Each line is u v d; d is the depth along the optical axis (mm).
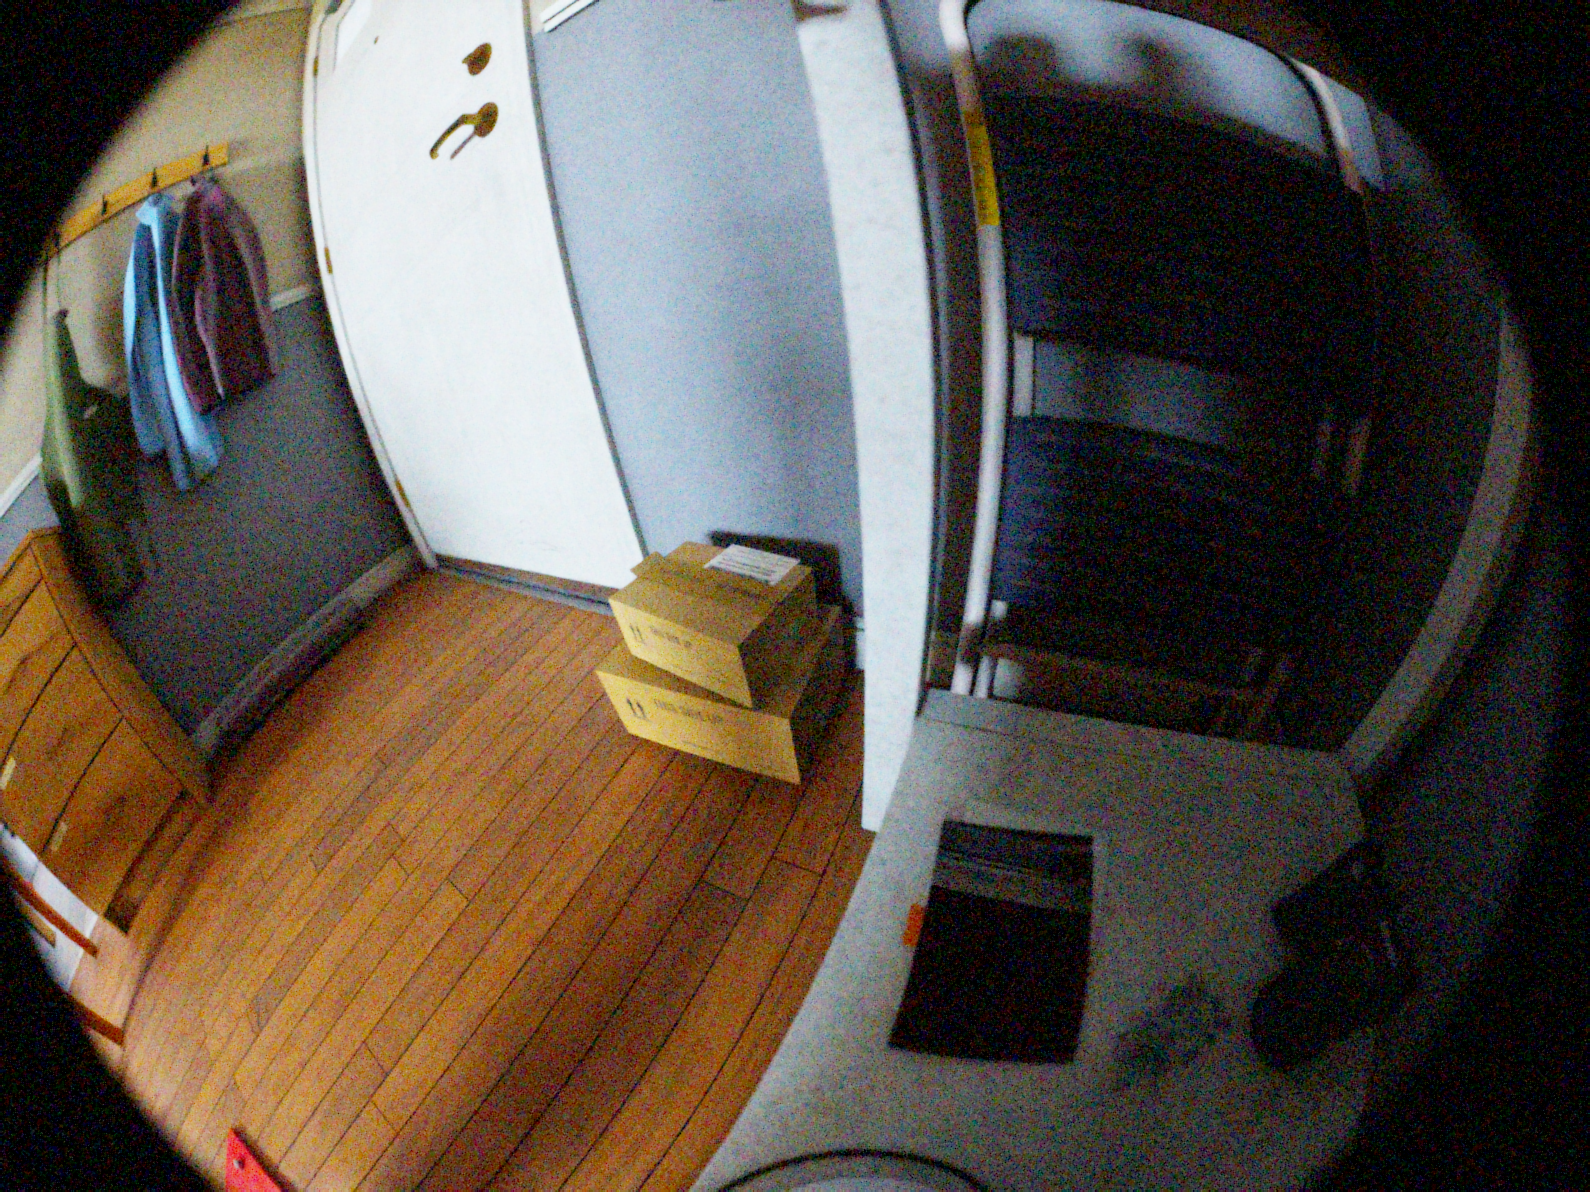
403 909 398
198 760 547
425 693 755
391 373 792
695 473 602
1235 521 248
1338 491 174
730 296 431
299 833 475
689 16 204
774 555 538
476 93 303
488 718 683
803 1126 121
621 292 473
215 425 556
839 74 106
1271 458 256
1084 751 264
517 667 784
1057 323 258
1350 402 135
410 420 862
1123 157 155
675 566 550
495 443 762
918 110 233
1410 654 101
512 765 598
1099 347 305
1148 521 293
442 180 425
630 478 659
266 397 696
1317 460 203
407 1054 238
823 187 319
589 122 325
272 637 846
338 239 582
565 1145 193
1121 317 230
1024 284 254
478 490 881
